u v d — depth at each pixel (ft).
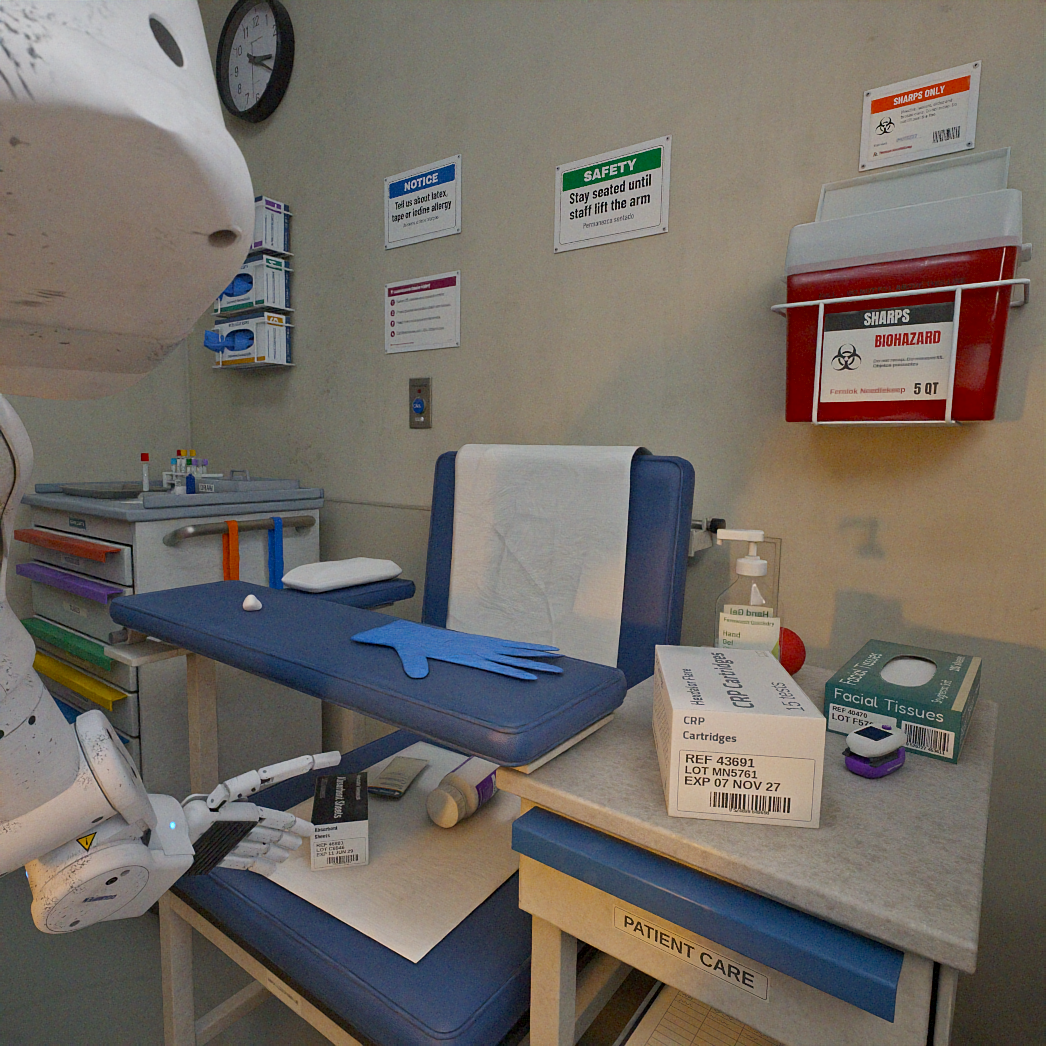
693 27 3.700
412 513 5.266
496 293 4.631
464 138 4.696
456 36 4.671
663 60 3.814
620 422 4.142
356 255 5.434
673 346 3.904
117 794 1.607
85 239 0.524
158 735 4.669
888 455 3.293
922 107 3.097
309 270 5.797
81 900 1.675
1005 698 3.085
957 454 3.125
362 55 5.226
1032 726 3.033
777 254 3.529
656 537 3.288
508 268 4.555
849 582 3.440
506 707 1.882
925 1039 1.361
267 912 2.556
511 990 2.241
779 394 3.575
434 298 4.956
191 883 2.835
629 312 4.052
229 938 2.781
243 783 2.141
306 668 2.260
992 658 3.103
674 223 3.846
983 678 3.130
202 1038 3.314
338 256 5.563
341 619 2.794
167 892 3.113
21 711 1.420
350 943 2.374
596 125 4.090
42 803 1.528
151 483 6.279
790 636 2.690
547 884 1.901
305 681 2.251
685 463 3.279
